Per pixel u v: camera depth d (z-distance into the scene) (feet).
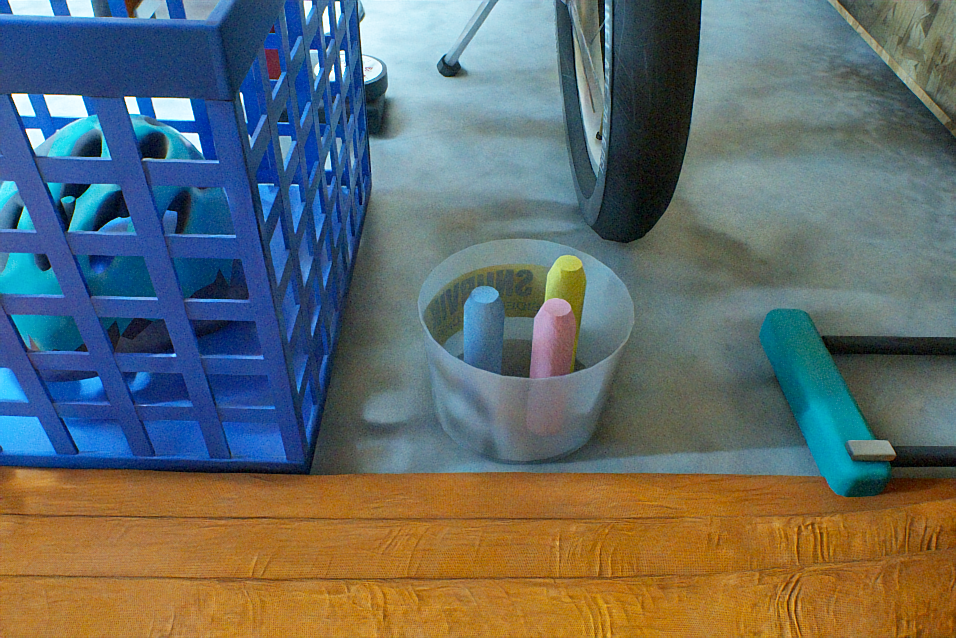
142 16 2.809
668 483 1.562
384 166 2.480
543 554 1.420
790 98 2.893
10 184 1.704
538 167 2.496
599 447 1.667
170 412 1.454
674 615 1.324
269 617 1.306
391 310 1.975
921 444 1.693
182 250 1.203
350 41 2.069
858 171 2.522
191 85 1.018
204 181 1.120
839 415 1.604
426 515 1.492
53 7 2.022
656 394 1.783
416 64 3.035
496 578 1.372
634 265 2.133
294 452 1.525
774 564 1.414
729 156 2.574
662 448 1.669
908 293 2.071
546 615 1.318
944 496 1.552
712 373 1.837
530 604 1.333
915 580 1.338
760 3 3.594
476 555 1.415
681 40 1.401
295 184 2.364
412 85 2.902
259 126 1.179
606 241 2.212
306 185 1.488
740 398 1.780
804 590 1.346
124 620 1.295
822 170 2.522
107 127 1.064
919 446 1.606
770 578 1.366
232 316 1.292
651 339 1.918
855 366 1.865
